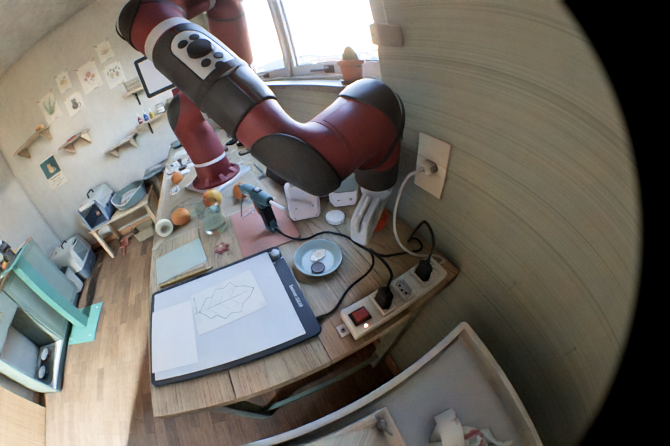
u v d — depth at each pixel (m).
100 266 2.028
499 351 0.236
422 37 0.203
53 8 0.544
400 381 0.213
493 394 0.138
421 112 0.307
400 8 0.194
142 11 0.191
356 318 0.317
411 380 0.222
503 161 0.183
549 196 0.114
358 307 0.341
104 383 1.030
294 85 0.666
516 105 0.119
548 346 0.109
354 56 0.398
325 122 0.222
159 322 0.435
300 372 0.309
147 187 2.150
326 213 0.577
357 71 0.417
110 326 1.392
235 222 0.643
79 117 1.498
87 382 1.038
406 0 0.171
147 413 0.872
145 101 1.679
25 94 1.058
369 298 0.346
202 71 0.207
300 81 0.708
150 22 0.197
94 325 1.412
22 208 1.524
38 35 0.717
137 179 2.098
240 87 0.213
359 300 0.351
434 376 0.210
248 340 0.366
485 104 0.172
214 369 0.336
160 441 0.743
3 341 0.670
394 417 0.193
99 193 1.776
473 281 0.312
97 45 1.159
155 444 0.729
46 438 0.631
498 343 0.242
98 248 2.335
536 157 0.120
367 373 0.827
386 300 0.301
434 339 0.477
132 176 2.060
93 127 1.617
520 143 0.140
